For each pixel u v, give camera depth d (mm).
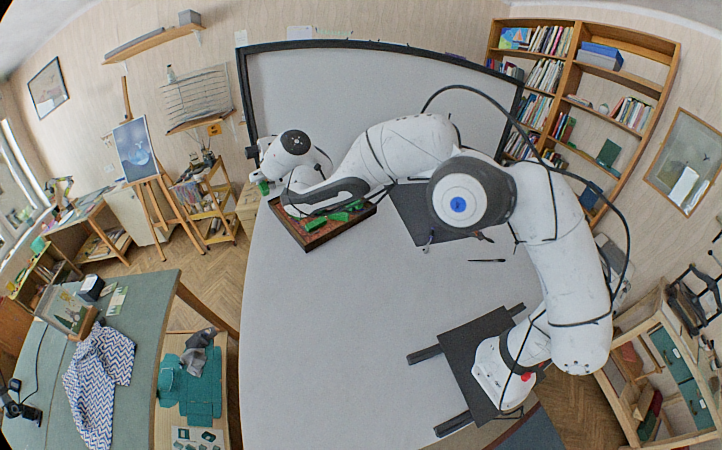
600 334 156
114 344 321
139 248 1501
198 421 544
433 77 941
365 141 334
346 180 355
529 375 315
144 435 184
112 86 703
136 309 463
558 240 205
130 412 209
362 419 378
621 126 699
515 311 585
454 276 734
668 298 433
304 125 957
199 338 865
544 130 1321
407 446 325
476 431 753
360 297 653
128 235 1376
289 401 392
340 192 379
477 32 1441
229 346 1054
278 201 978
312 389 425
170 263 1451
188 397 617
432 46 1507
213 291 1338
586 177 1208
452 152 286
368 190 378
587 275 188
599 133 989
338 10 1122
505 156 2098
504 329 532
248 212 1386
